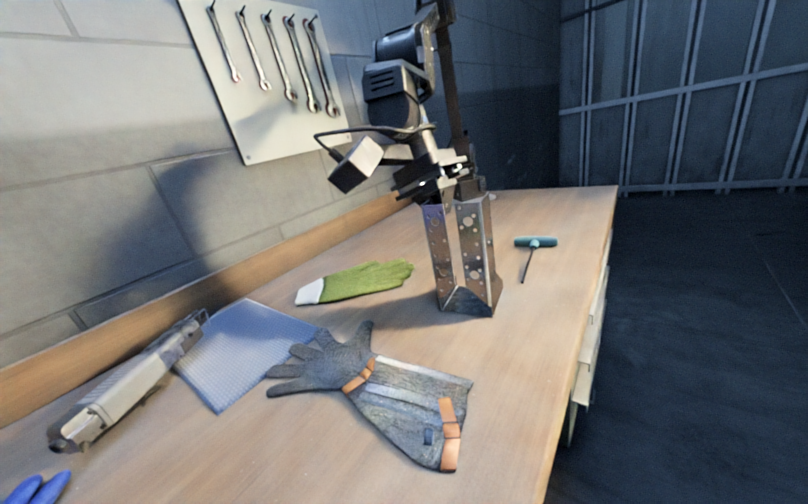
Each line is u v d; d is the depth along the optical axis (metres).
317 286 0.615
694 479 0.898
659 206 2.771
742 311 1.445
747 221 2.203
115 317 0.523
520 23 2.034
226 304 0.658
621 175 3.108
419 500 0.241
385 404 0.323
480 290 0.414
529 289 0.480
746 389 1.107
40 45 0.443
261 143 0.700
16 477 0.346
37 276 0.460
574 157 3.304
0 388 0.425
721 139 2.592
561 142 3.315
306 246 0.808
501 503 0.228
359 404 0.332
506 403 0.304
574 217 0.714
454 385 0.337
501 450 0.263
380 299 0.548
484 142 1.737
